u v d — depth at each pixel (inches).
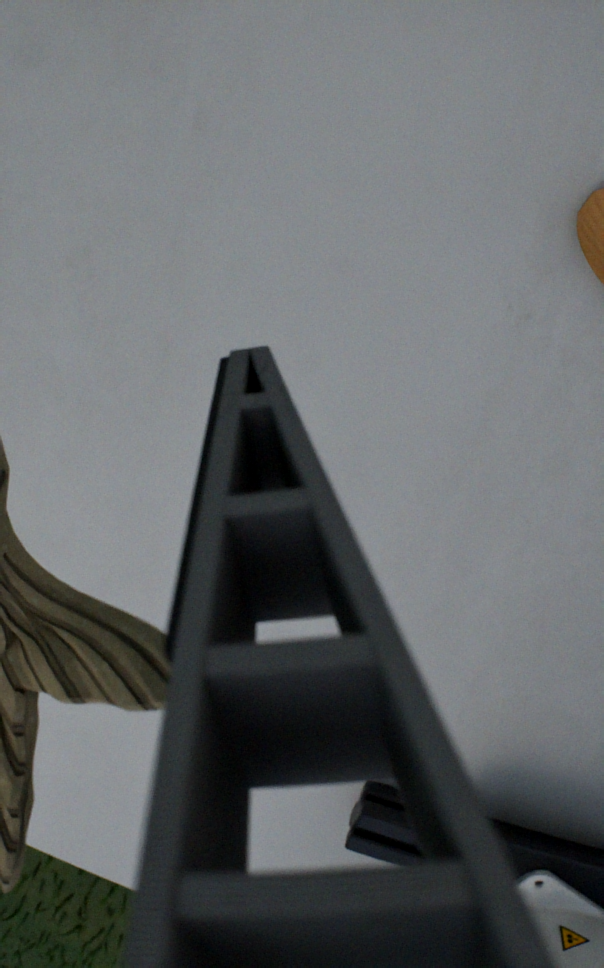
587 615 14.43
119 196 13.81
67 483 15.71
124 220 13.93
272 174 13.21
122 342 14.61
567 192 12.36
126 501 15.56
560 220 12.52
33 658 3.16
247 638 2.37
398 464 14.29
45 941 61.13
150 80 13.08
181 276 14.04
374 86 12.45
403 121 12.53
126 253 14.10
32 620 3.30
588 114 11.90
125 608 16.30
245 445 2.74
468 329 13.35
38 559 16.38
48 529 16.11
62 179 13.91
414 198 12.88
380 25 12.11
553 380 13.32
